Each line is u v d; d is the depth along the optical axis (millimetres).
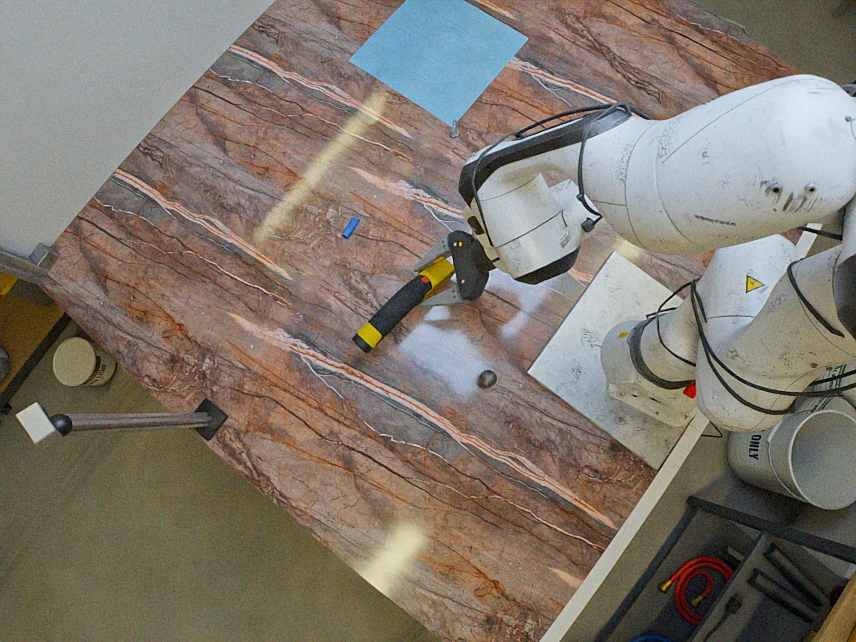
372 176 987
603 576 841
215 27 987
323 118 1015
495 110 1007
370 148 999
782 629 1187
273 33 1059
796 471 1620
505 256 585
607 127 389
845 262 263
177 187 997
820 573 1210
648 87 1009
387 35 1048
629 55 1025
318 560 1683
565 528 856
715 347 536
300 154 1001
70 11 711
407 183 982
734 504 1673
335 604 1654
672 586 1539
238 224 977
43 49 714
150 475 1750
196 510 1723
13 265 892
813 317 396
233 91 1034
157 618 1656
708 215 312
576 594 837
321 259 958
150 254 972
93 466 1760
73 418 535
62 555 1702
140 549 1702
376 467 885
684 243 352
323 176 990
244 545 1698
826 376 1686
